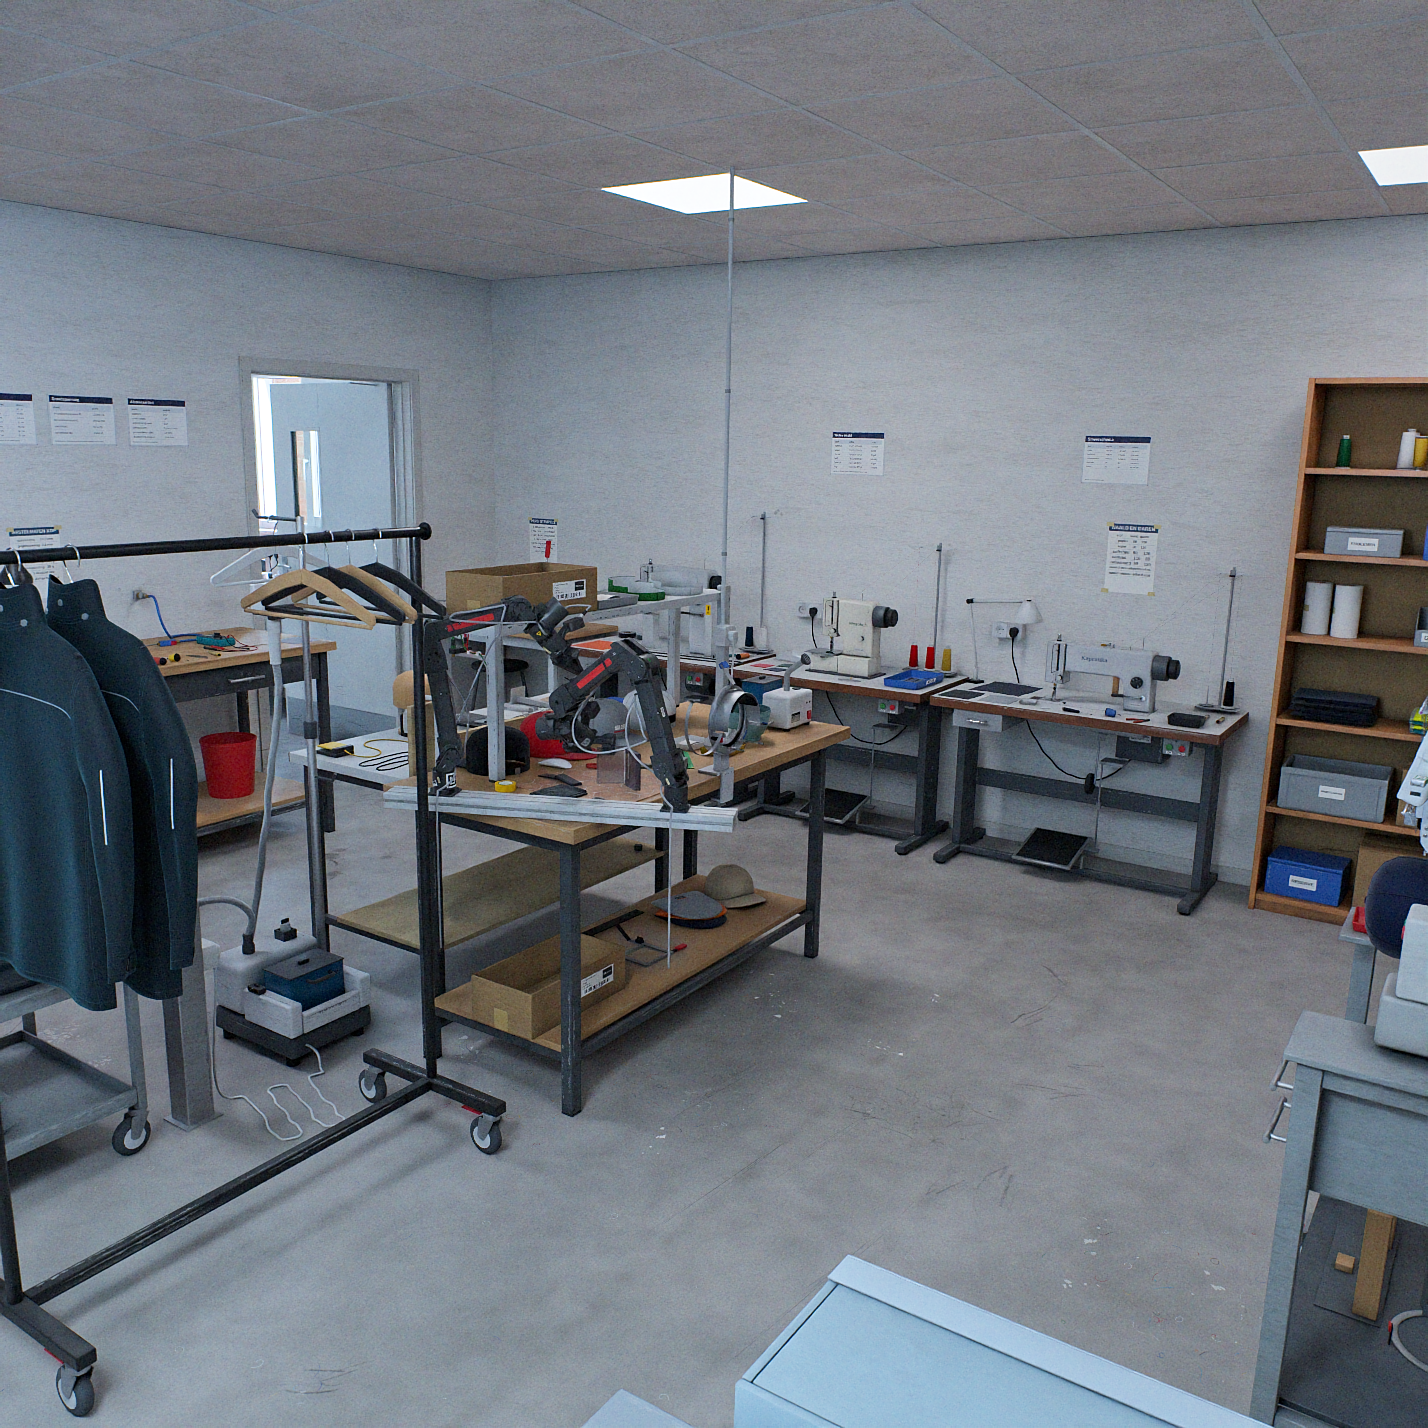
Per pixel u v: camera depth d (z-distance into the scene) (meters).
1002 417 5.615
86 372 5.265
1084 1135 3.368
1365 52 2.775
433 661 3.182
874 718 6.231
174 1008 3.251
